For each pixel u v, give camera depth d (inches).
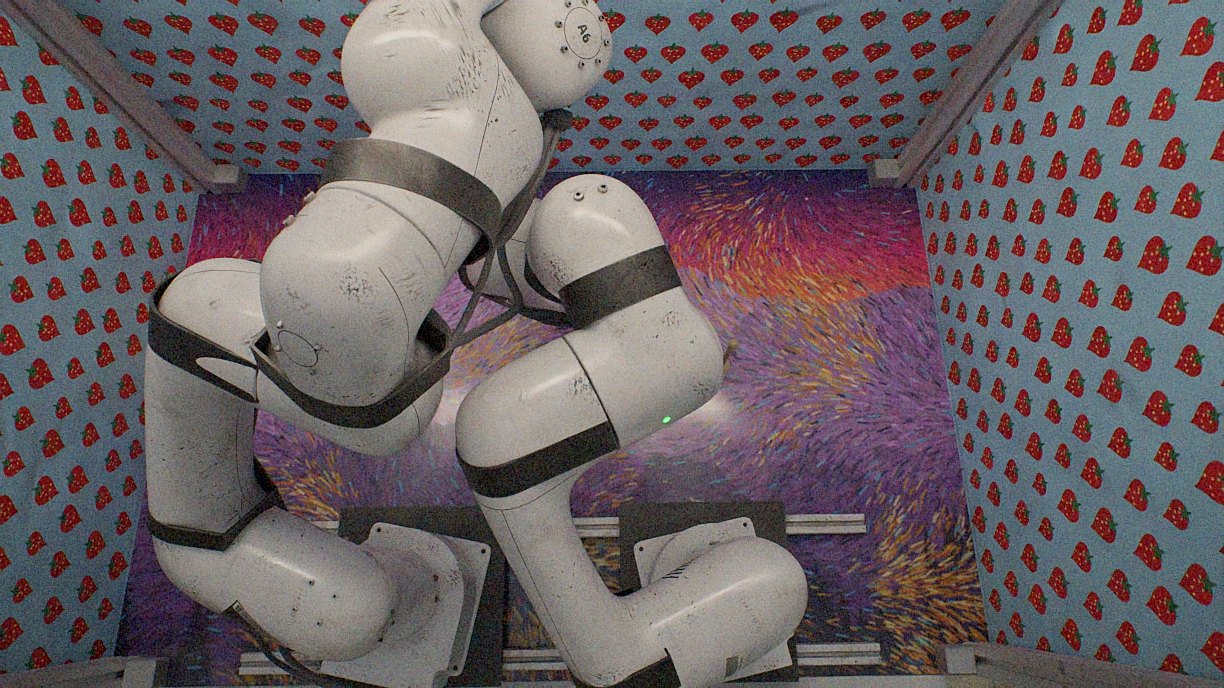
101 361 29.67
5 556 24.83
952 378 33.66
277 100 31.69
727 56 29.42
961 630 30.78
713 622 19.43
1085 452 24.38
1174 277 20.49
